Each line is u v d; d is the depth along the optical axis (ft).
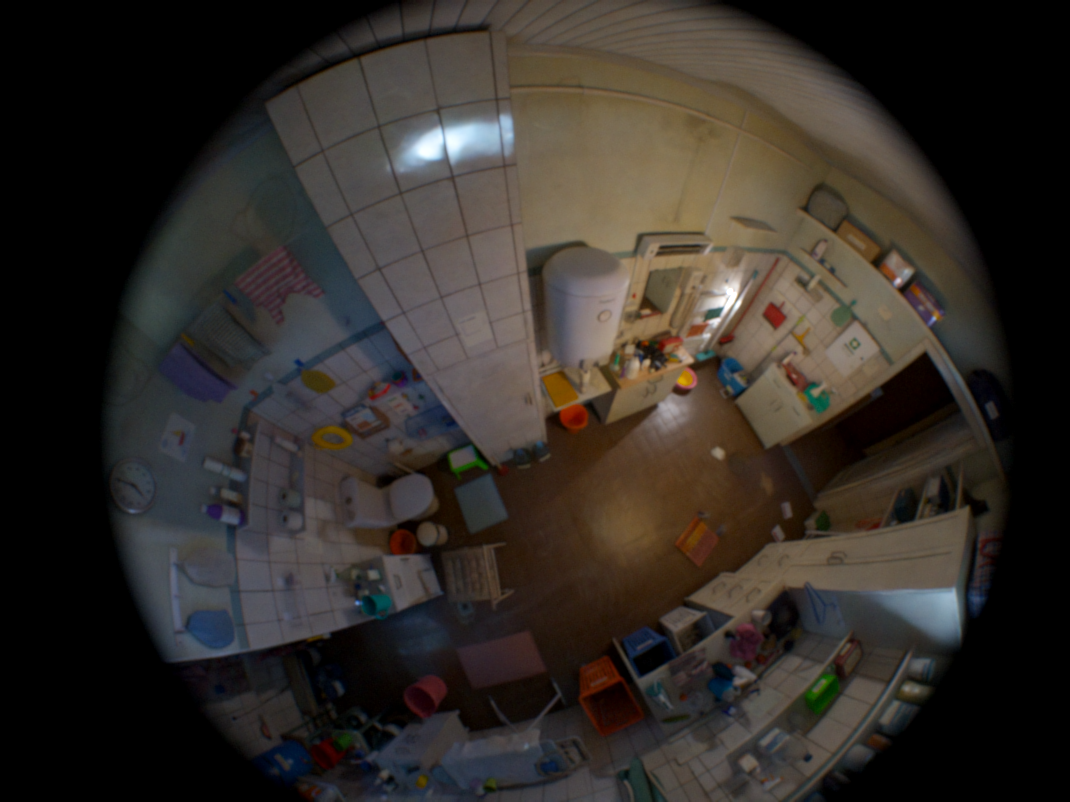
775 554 5.682
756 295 6.667
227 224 0.899
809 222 3.991
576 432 8.659
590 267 3.164
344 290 2.616
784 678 2.555
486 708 4.852
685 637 5.231
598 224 3.439
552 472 8.159
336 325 2.962
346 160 1.001
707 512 7.326
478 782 2.081
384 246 1.872
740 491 7.729
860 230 2.754
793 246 4.908
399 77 0.608
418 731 3.479
